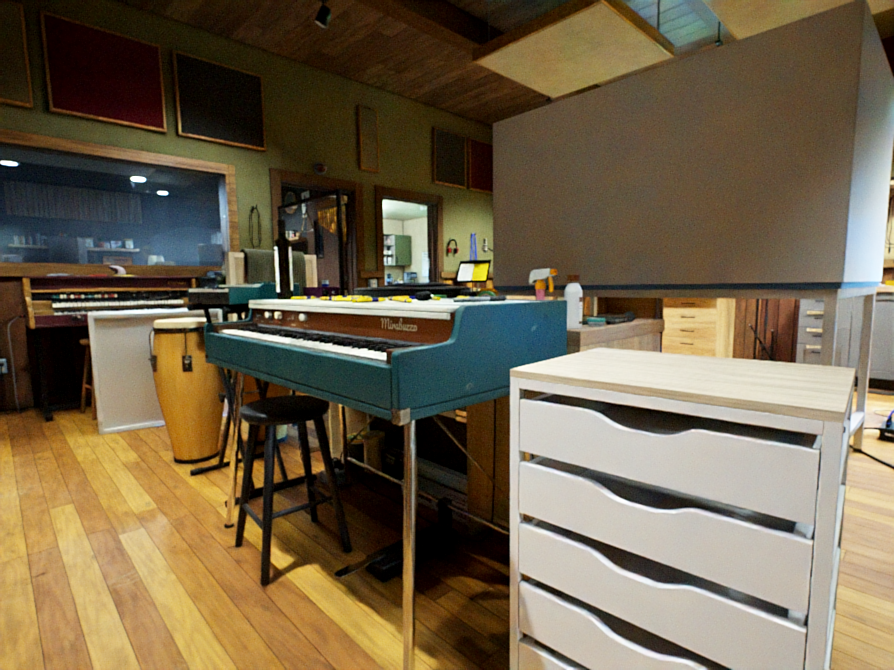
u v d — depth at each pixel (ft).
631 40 12.264
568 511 2.839
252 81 15.458
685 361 3.237
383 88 19.018
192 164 14.553
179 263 28.042
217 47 14.840
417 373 3.166
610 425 2.616
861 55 5.295
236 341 5.036
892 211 13.772
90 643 4.074
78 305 11.480
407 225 38.783
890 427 8.953
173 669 3.784
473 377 3.549
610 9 10.880
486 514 5.503
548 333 4.180
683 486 2.389
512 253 9.063
